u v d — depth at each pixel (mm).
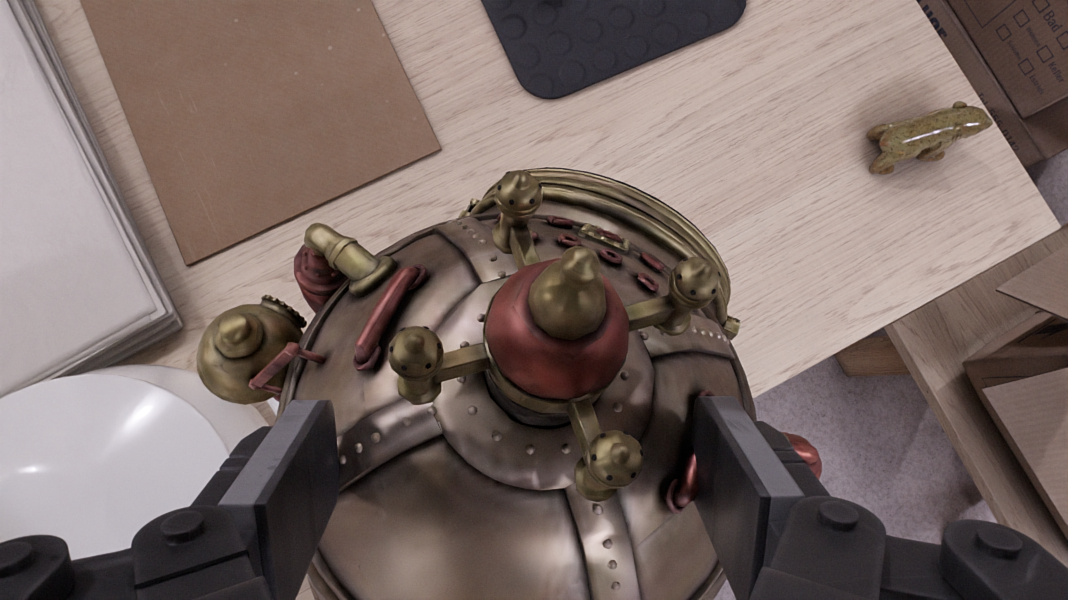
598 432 109
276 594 99
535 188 117
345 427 138
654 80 579
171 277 554
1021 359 828
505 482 125
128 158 568
